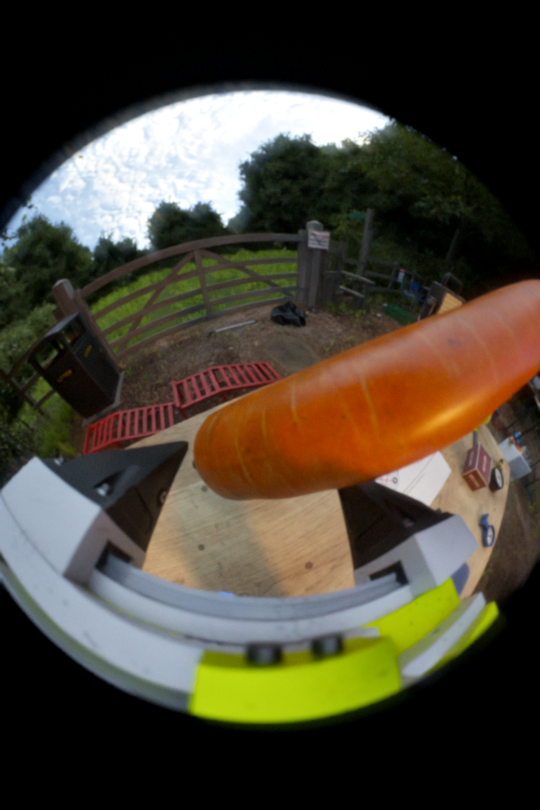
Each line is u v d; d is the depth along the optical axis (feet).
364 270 7.481
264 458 0.181
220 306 7.886
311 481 0.166
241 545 0.516
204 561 0.468
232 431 0.218
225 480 0.220
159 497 0.186
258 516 0.587
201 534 0.537
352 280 7.727
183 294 5.220
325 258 6.206
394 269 8.169
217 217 28.707
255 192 22.538
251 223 31.343
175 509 0.594
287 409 0.175
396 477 0.622
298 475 0.168
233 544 0.518
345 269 10.354
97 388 3.782
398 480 0.611
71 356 2.630
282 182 18.340
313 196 19.007
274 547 0.509
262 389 0.249
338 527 0.535
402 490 0.578
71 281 14.905
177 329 6.179
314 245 5.291
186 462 0.728
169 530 0.535
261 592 0.394
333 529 0.533
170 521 0.559
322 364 0.181
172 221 21.835
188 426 0.847
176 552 0.479
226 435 0.222
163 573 0.410
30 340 7.019
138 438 3.451
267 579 0.428
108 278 3.114
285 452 0.169
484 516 0.301
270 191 19.296
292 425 0.166
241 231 31.413
